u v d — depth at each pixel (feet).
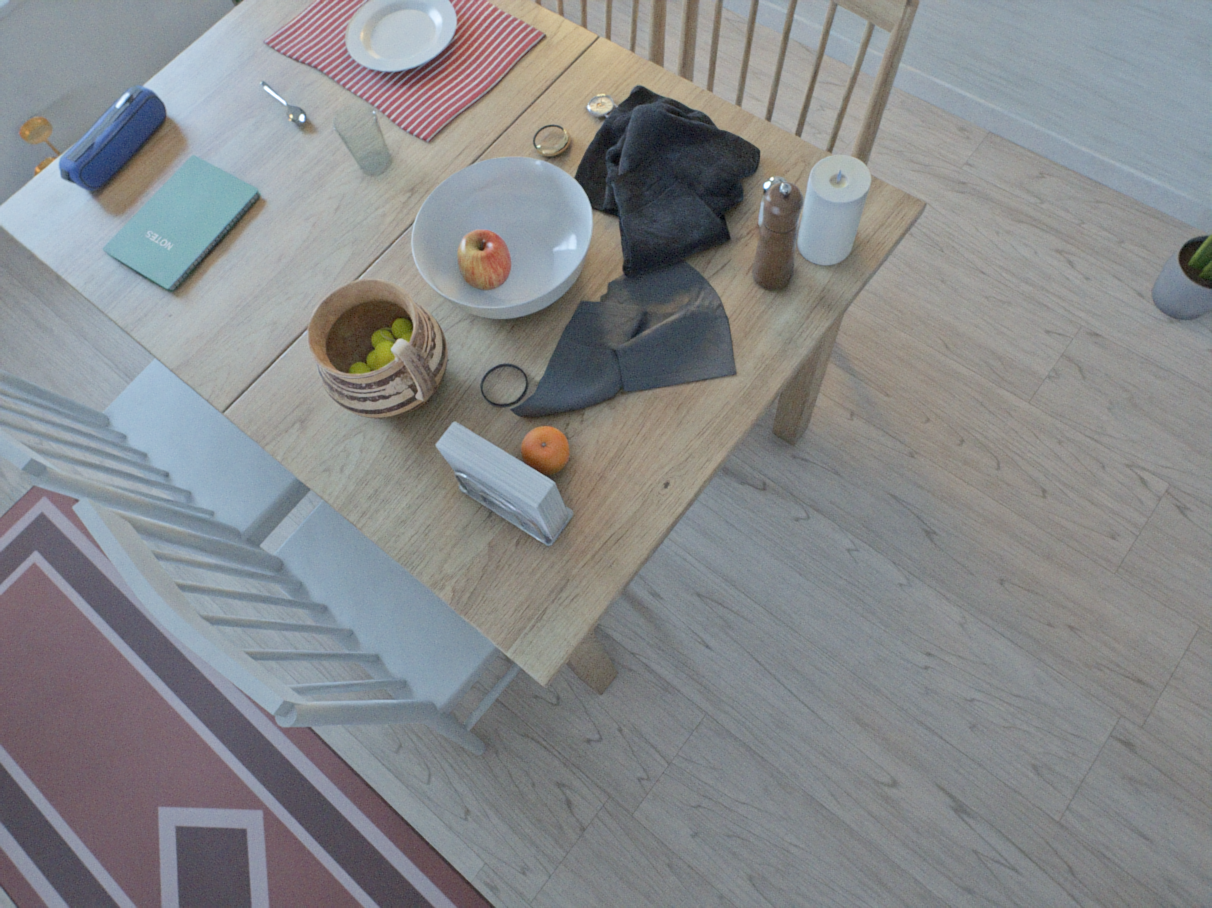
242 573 3.997
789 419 5.750
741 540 5.849
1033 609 5.475
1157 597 5.425
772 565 5.761
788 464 6.026
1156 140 6.119
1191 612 5.369
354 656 4.025
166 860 5.419
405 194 4.166
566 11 7.976
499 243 3.712
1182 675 5.235
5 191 7.343
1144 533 5.587
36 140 7.076
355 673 5.772
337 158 4.301
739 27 7.673
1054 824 4.998
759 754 5.312
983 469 5.865
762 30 7.630
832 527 5.818
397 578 4.429
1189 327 6.111
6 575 6.308
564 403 3.577
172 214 4.220
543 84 4.349
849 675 5.437
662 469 3.473
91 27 7.143
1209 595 5.397
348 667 5.793
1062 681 5.292
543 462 3.385
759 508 5.924
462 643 4.263
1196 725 5.121
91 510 3.197
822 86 7.312
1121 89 5.996
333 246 4.088
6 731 5.851
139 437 4.921
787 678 5.469
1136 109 6.037
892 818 5.098
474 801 5.379
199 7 7.777
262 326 3.951
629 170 3.913
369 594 4.412
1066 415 5.953
